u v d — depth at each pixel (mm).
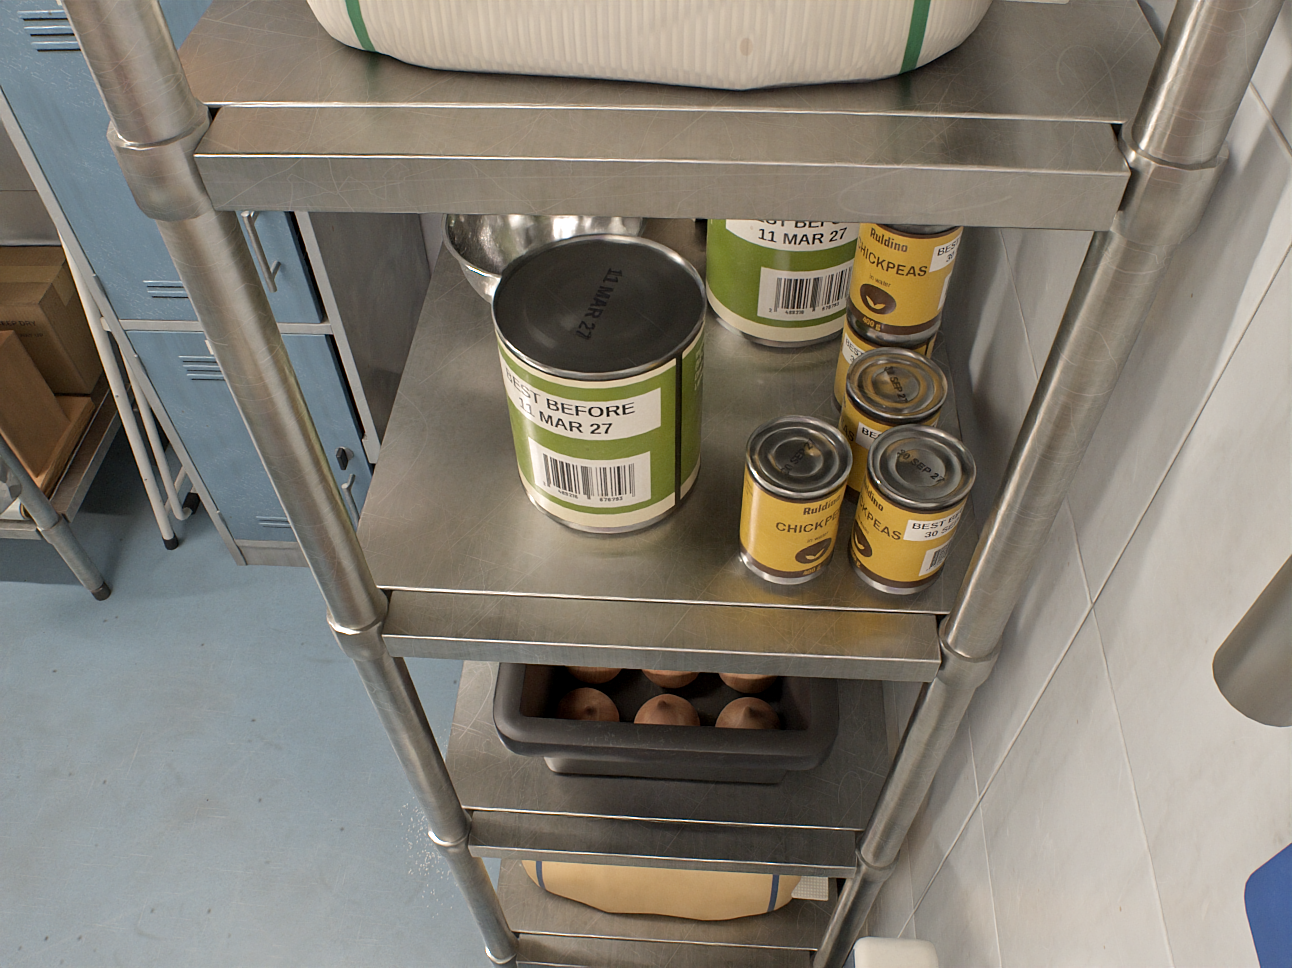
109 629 2022
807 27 457
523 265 779
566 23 465
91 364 2093
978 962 851
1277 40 441
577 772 1155
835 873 1103
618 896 1436
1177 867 509
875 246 756
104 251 1497
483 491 866
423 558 824
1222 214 489
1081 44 509
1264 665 366
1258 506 449
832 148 454
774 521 748
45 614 2047
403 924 1659
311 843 1746
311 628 2016
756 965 1451
